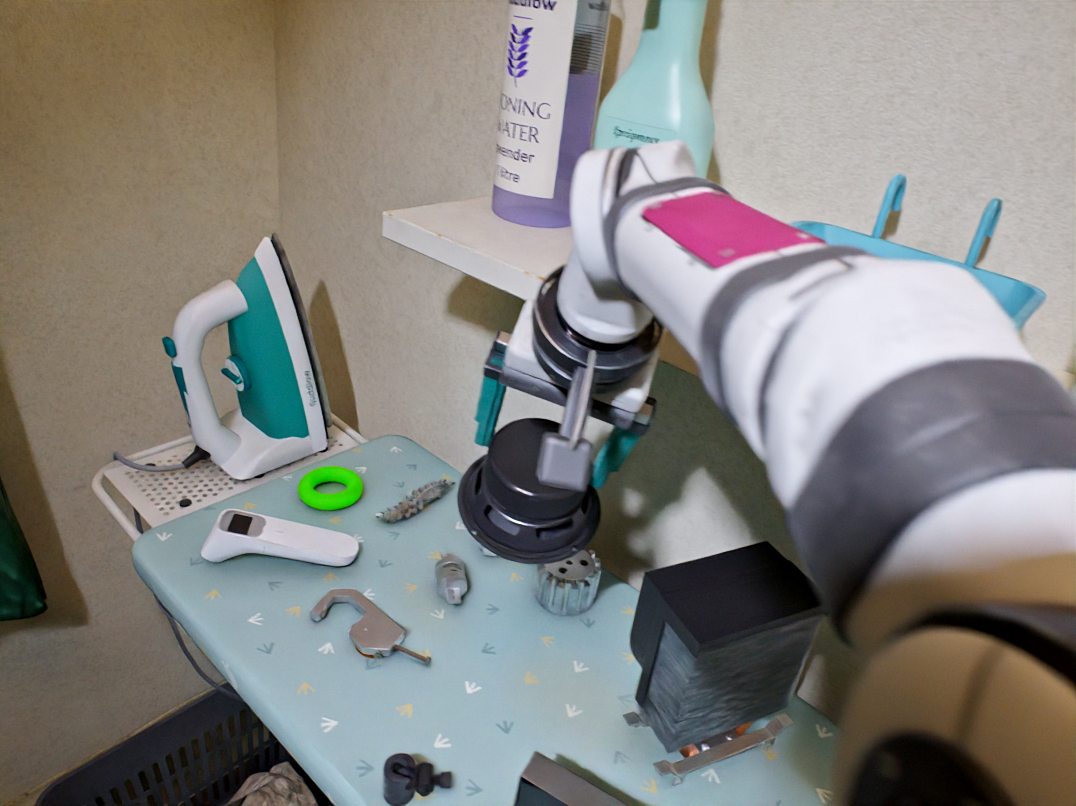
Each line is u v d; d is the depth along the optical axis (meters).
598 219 0.314
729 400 0.184
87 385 0.978
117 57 0.859
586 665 0.681
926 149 0.519
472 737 0.601
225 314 0.822
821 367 0.143
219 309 0.815
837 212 0.572
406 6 0.813
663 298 0.232
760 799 0.581
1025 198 0.488
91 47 0.835
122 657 1.180
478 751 0.590
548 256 0.577
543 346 0.392
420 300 0.935
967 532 0.111
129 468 0.885
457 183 0.836
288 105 1.009
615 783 0.580
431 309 0.925
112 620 1.141
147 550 0.739
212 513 0.800
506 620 0.718
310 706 0.607
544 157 0.611
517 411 0.872
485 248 0.576
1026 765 0.080
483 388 0.479
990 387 0.123
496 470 0.506
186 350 0.809
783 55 0.566
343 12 0.884
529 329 0.425
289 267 0.859
